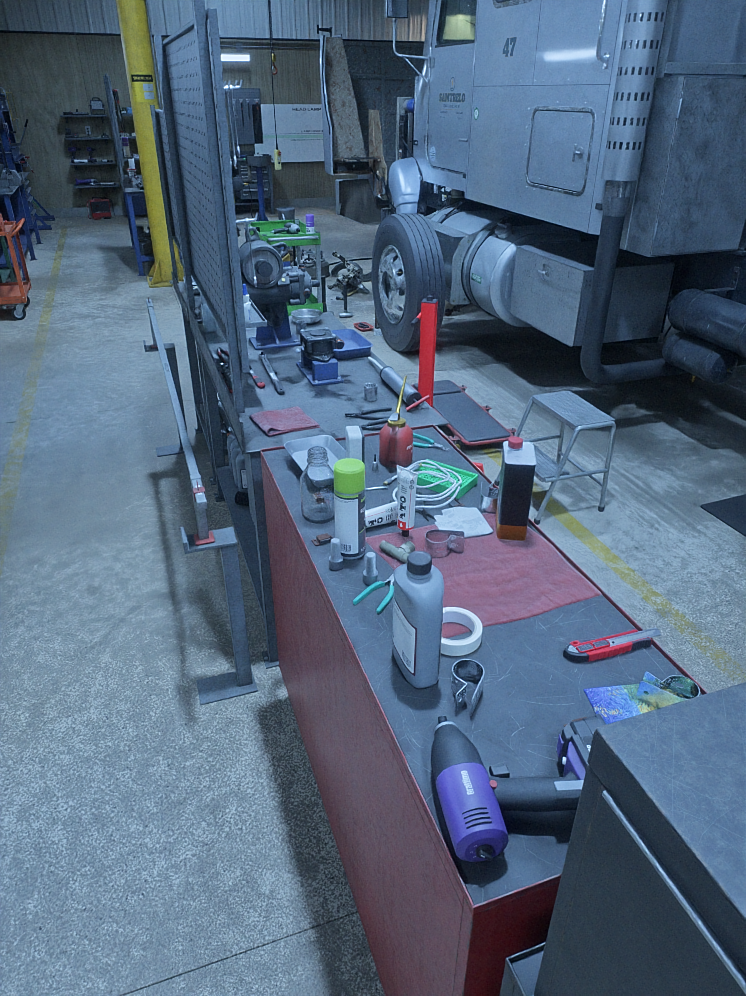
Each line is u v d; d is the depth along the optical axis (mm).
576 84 3647
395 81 8495
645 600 2905
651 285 4074
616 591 2957
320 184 12782
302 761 2198
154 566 3097
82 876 1872
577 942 665
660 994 546
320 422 2273
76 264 8504
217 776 2148
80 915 1783
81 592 2934
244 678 2449
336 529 1463
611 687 1161
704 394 4909
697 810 506
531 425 4435
